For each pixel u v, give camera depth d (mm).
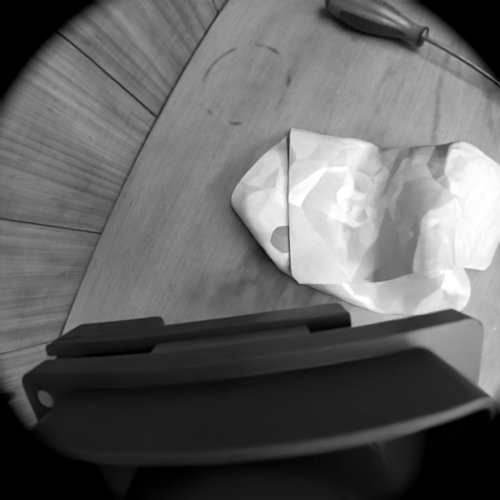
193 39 248
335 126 206
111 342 67
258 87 225
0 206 163
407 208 150
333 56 210
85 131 200
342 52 209
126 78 208
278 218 181
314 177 180
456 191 137
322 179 179
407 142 192
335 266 174
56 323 263
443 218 134
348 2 182
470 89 181
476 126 179
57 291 247
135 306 239
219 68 236
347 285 175
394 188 163
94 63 183
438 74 188
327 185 179
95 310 250
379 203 176
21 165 165
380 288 178
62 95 168
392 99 196
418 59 193
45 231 208
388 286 176
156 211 240
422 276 158
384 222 170
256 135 222
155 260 237
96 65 181
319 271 171
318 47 214
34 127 161
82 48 162
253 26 231
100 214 257
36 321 236
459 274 155
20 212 180
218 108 233
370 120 200
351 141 184
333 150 181
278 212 182
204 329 66
